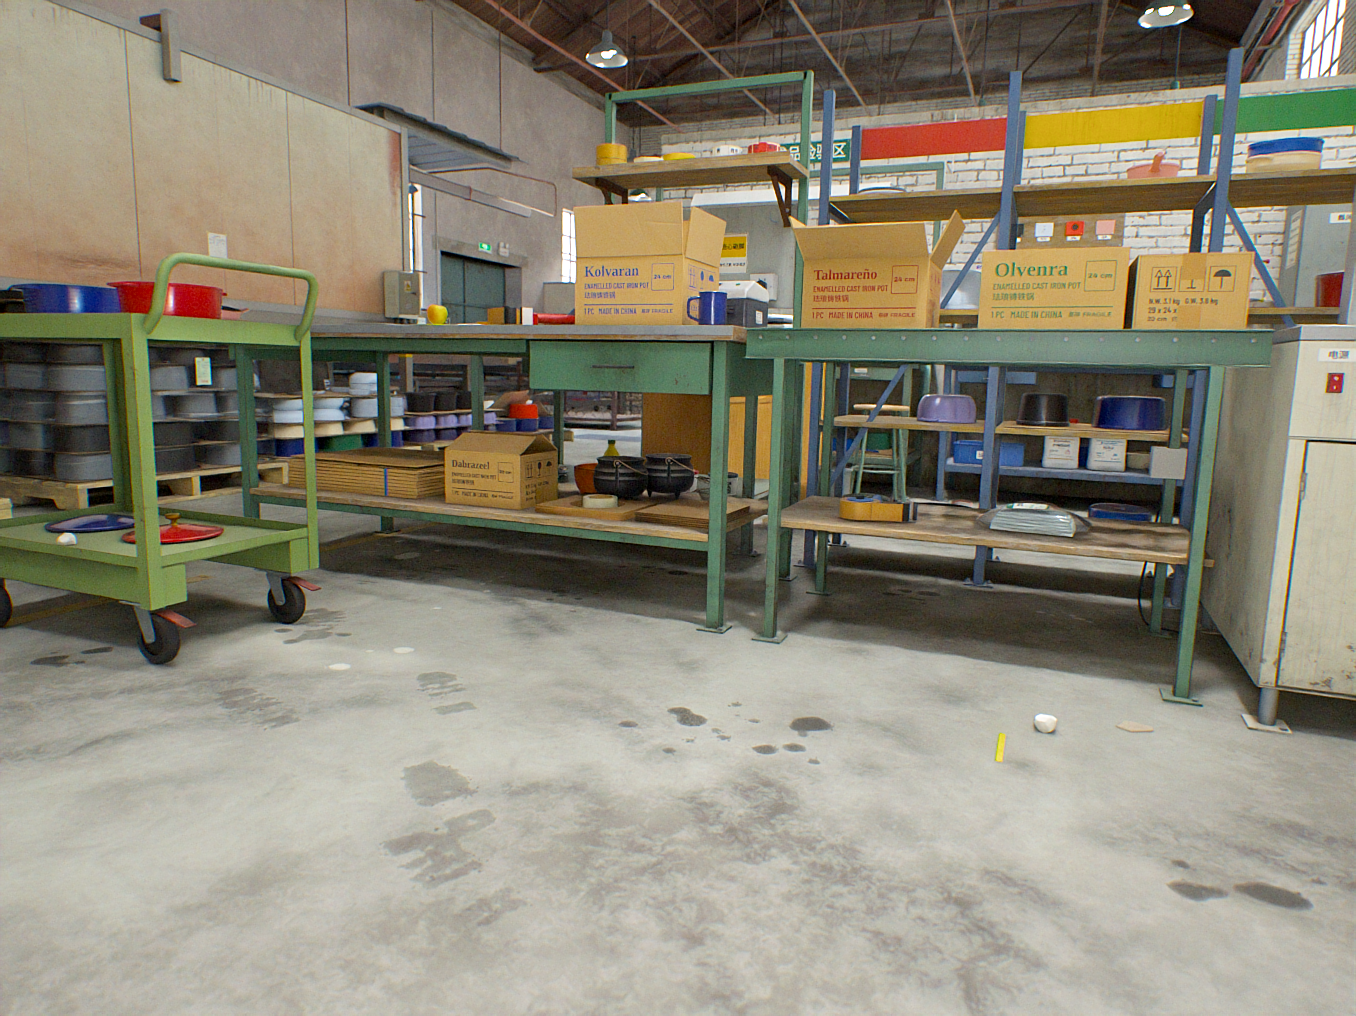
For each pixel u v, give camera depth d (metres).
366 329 2.748
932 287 2.343
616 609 2.649
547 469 2.909
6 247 5.081
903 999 1.021
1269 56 12.507
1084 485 5.431
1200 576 1.958
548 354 2.535
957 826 1.418
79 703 1.834
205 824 1.369
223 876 1.232
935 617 2.645
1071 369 4.759
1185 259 2.024
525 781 1.536
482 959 1.073
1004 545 2.146
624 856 1.307
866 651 2.304
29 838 1.317
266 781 1.514
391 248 7.987
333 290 7.389
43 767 1.546
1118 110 3.140
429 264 14.043
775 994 1.024
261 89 6.585
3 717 1.754
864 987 1.040
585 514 2.658
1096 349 2.006
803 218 2.924
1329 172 2.531
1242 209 4.936
